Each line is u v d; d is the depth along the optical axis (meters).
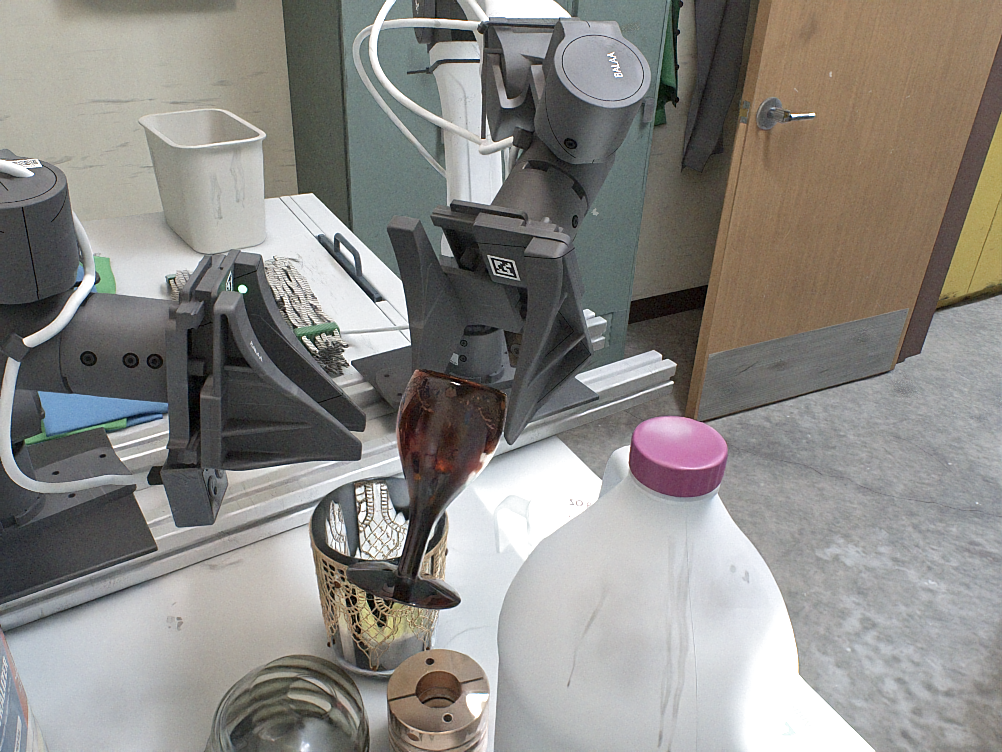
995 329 3.431
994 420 2.834
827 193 2.494
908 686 1.870
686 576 0.377
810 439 2.693
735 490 2.451
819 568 2.183
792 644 0.416
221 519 0.717
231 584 0.705
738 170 2.306
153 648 0.644
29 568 0.647
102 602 0.682
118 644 0.646
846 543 2.271
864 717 1.795
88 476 0.730
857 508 2.401
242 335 0.429
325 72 2.001
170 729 0.585
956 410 2.880
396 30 1.908
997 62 2.610
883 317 2.904
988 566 2.215
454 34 0.779
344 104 1.945
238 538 0.736
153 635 0.655
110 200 2.220
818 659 1.925
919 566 2.205
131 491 0.727
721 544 0.385
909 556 2.236
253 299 0.477
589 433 2.673
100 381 0.445
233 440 0.474
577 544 0.407
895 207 2.660
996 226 3.415
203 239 1.275
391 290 1.209
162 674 0.624
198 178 1.222
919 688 1.866
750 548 0.412
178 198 1.274
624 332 2.706
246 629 0.664
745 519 2.340
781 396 2.857
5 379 0.425
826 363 2.884
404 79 1.971
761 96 2.211
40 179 0.412
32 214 0.396
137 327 0.442
